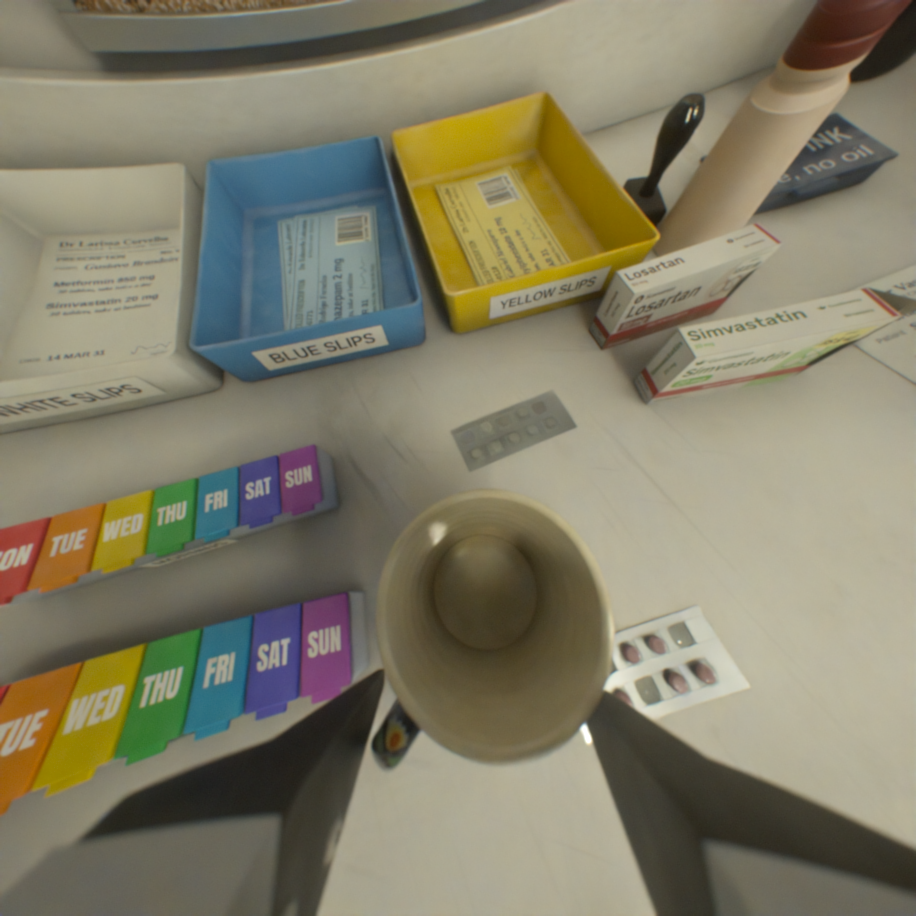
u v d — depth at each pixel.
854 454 0.197
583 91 0.329
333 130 0.303
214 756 0.156
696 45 0.332
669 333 0.243
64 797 0.157
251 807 0.061
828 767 0.145
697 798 0.061
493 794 0.144
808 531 0.181
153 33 0.252
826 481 0.191
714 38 0.333
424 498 0.201
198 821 0.060
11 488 0.221
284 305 0.274
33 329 0.268
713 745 0.148
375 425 0.225
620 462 0.203
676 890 0.062
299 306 0.271
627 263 0.232
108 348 0.260
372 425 0.225
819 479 0.192
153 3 0.246
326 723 0.082
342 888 0.138
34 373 0.251
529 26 0.286
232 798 0.063
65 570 0.171
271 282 0.289
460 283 0.274
